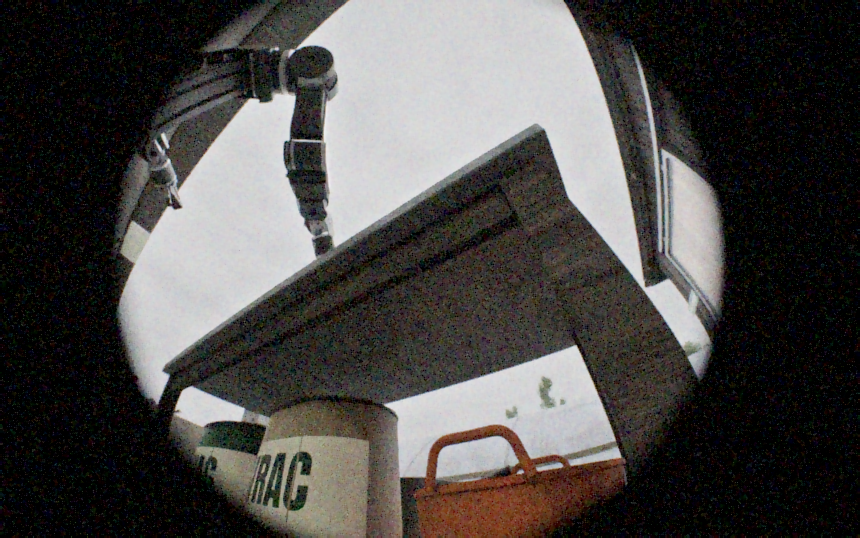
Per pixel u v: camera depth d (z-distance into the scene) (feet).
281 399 3.187
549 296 1.915
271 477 1.465
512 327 2.172
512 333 2.235
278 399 3.190
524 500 0.806
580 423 12.782
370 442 1.642
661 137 5.161
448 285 1.804
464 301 1.925
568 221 0.871
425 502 1.026
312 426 1.625
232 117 7.611
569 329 2.233
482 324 2.129
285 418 1.783
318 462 1.445
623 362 0.540
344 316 2.010
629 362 0.532
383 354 2.413
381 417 1.830
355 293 1.444
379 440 1.702
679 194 5.381
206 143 8.069
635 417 0.463
